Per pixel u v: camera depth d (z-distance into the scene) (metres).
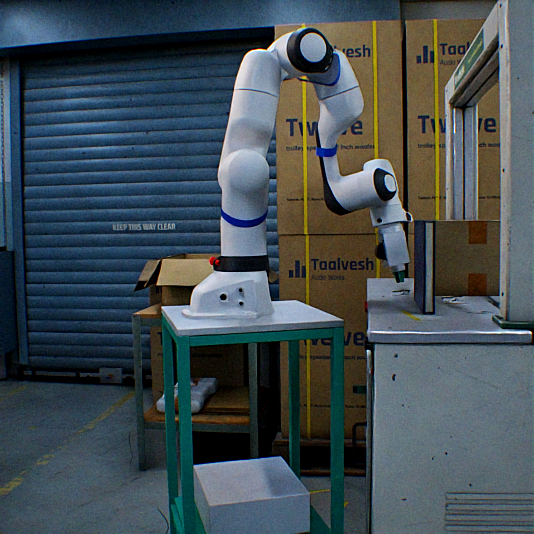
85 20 3.507
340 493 1.499
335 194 1.720
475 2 3.499
